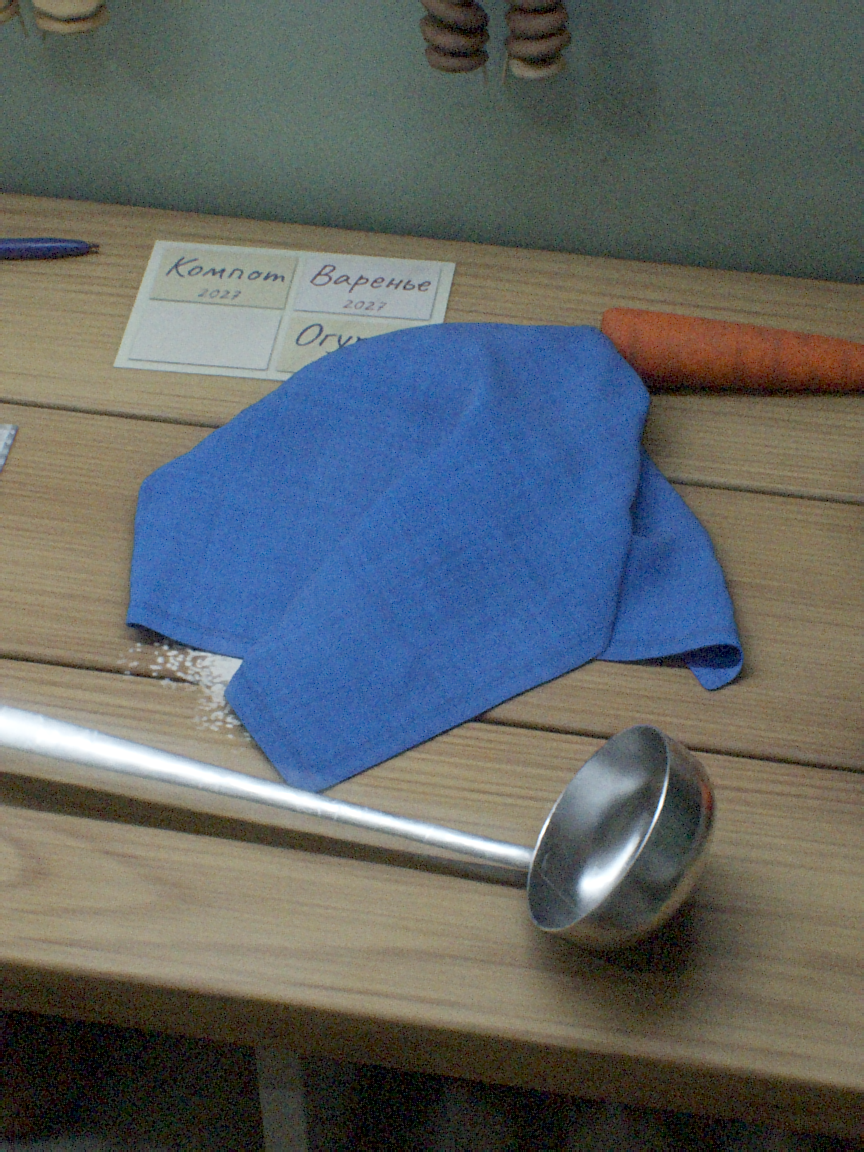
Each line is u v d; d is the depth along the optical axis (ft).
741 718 3.787
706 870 3.603
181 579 3.966
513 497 3.940
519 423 3.998
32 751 3.658
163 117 4.491
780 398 4.244
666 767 3.558
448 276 4.464
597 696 3.821
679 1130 4.222
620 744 3.559
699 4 4.144
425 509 3.942
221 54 4.380
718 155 4.329
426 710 3.798
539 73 4.085
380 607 3.885
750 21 4.147
